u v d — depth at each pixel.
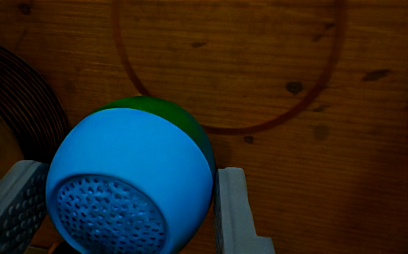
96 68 0.168
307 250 0.202
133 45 0.158
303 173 0.175
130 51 0.160
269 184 0.183
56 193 0.126
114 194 0.118
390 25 0.133
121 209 0.119
